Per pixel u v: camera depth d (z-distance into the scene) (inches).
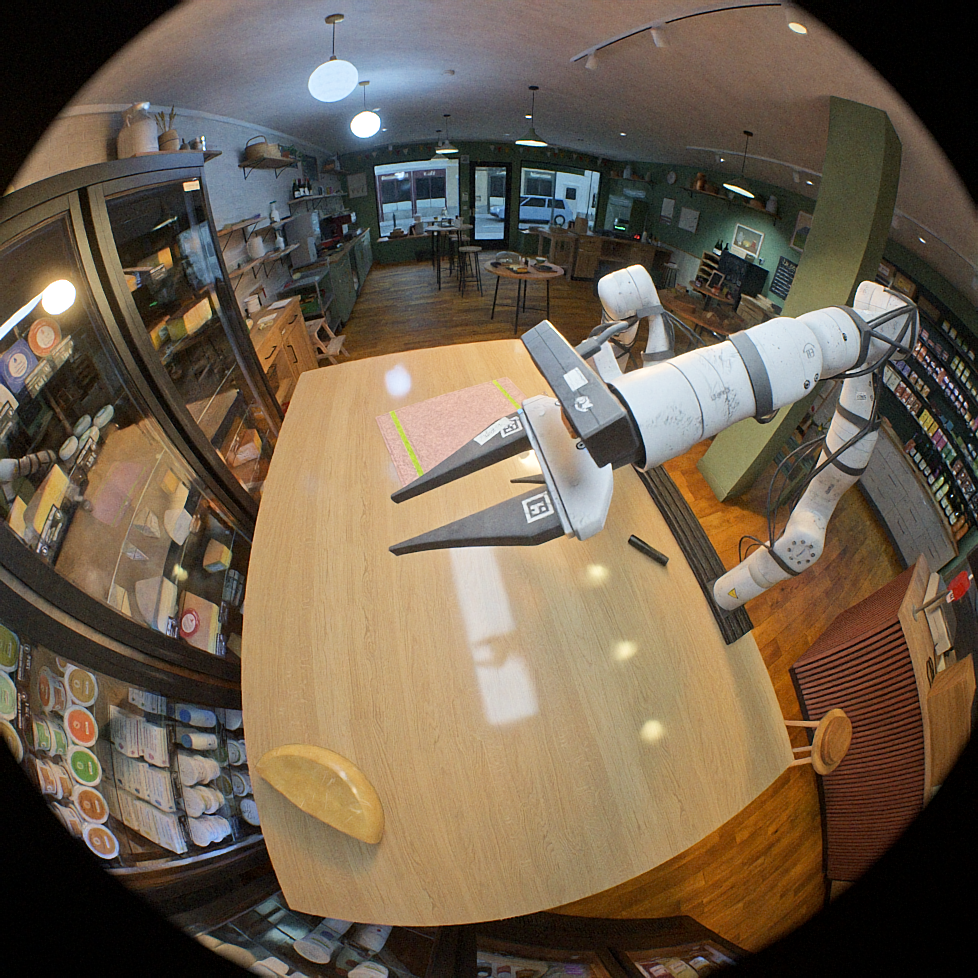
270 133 60.70
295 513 31.34
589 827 12.64
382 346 126.53
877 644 19.58
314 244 110.44
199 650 20.88
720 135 54.36
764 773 11.83
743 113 29.79
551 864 10.44
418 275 201.03
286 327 76.99
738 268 130.85
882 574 49.73
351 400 44.42
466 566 28.37
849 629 30.84
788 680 40.29
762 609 53.72
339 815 11.27
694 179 124.47
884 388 61.29
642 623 24.36
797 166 40.60
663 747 16.62
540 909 6.90
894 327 4.68
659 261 200.20
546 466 9.15
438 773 16.35
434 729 18.82
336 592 25.97
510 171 204.78
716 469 76.03
